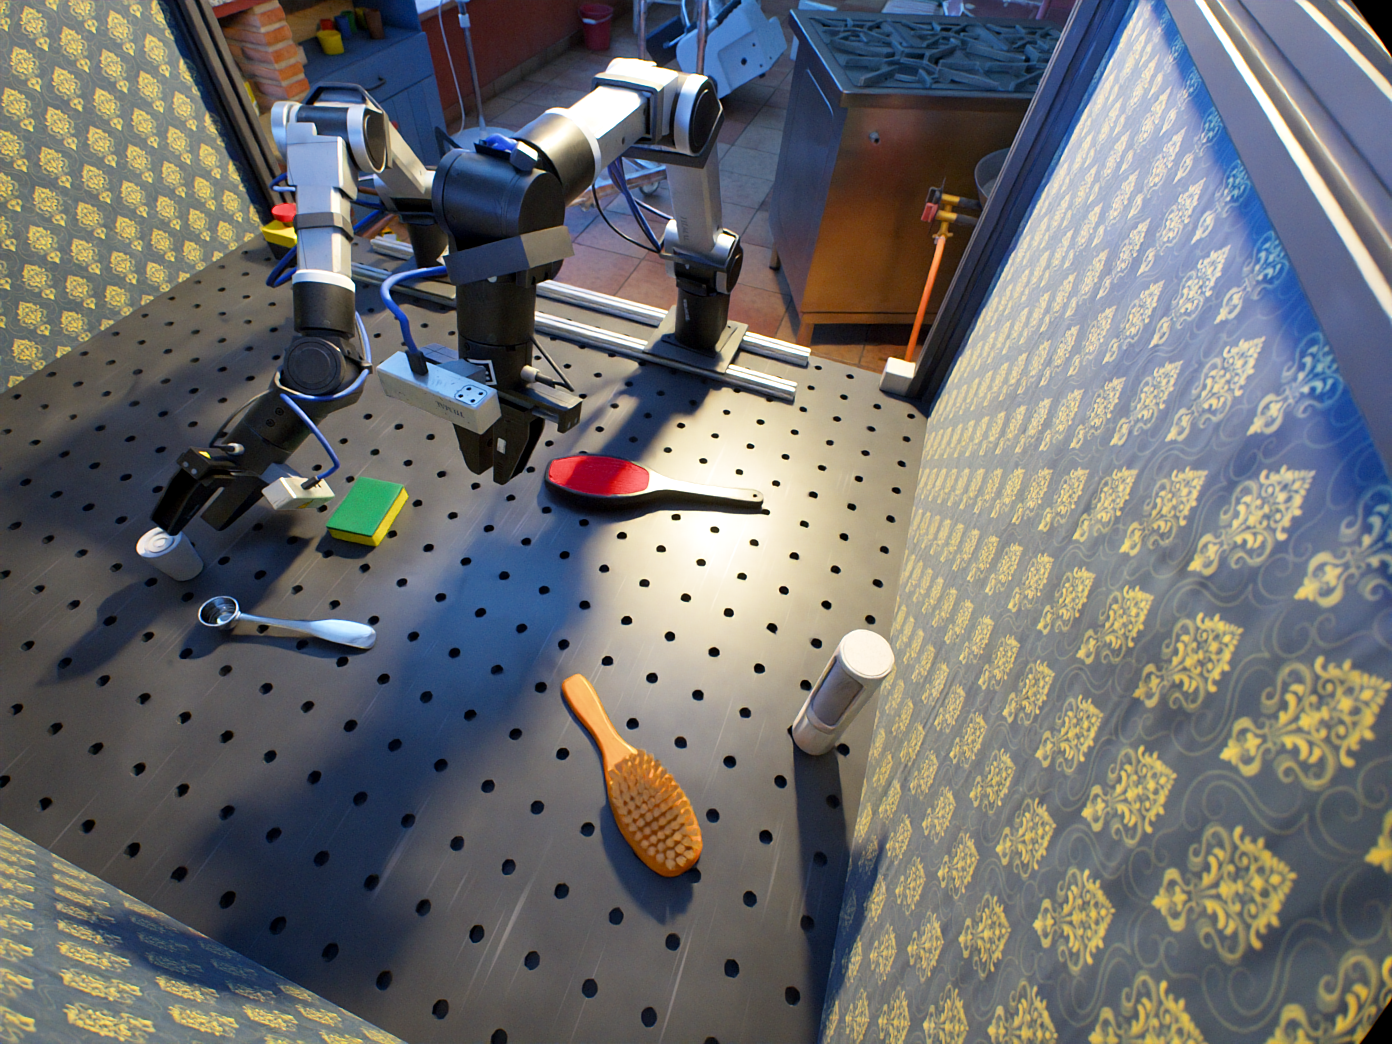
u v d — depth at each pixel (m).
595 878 0.531
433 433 0.841
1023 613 0.357
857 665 0.468
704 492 0.778
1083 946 0.217
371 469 0.797
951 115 1.667
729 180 3.114
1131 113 0.453
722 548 0.749
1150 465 0.274
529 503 0.776
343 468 0.796
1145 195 0.378
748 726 0.619
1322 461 0.183
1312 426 0.191
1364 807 0.139
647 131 0.547
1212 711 0.194
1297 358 0.207
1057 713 0.284
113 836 0.532
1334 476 0.177
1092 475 0.327
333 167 0.634
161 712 0.598
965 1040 0.271
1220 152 0.304
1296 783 0.158
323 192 0.637
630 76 0.518
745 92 3.874
